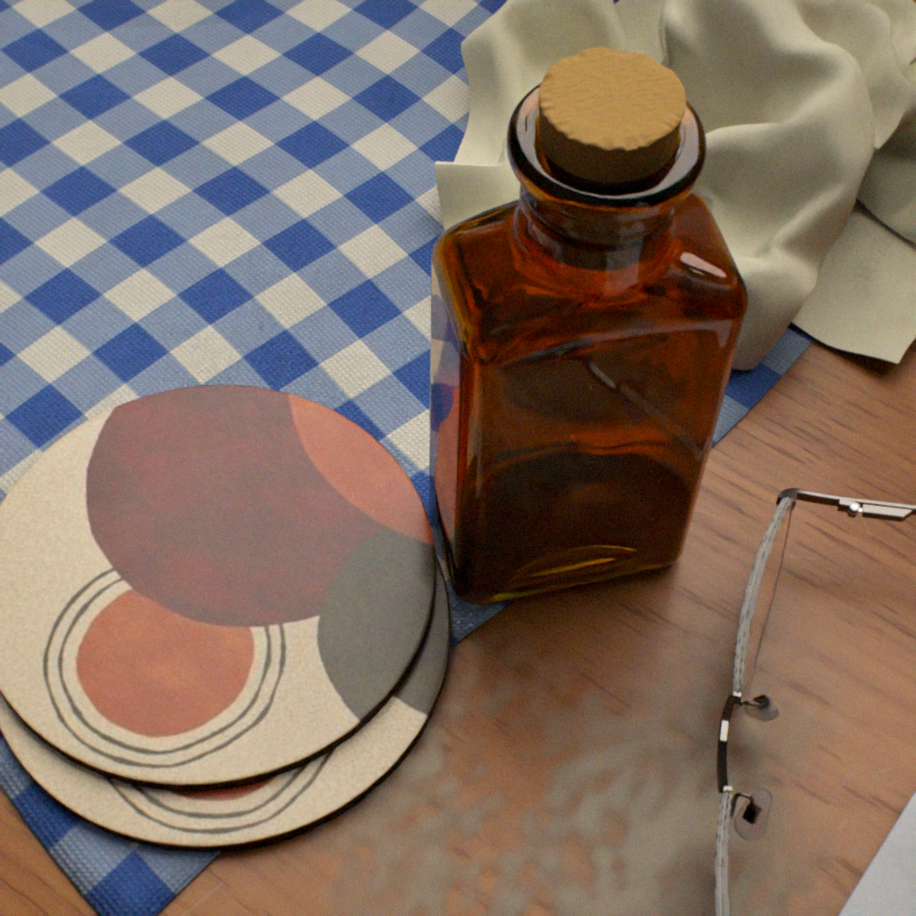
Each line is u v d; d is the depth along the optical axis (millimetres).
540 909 303
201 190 404
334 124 417
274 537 338
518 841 310
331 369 373
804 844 311
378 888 305
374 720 319
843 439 365
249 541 338
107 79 425
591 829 311
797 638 336
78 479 346
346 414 366
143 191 403
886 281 387
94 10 440
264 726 314
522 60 415
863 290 386
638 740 322
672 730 324
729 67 371
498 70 408
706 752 321
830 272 388
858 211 399
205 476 347
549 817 313
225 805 309
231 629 326
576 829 311
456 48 434
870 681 331
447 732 323
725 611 339
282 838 308
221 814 308
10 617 327
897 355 371
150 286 386
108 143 412
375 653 323
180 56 431
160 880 304
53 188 403
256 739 313
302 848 309
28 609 328
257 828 306
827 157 353
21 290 384
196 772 309
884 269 388
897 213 396
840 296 386
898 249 394
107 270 388
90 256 391
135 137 414
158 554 335
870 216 399
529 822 312
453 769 318
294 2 444
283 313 382
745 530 351
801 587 343
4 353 374
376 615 328
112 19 438
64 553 335
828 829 313
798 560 347
